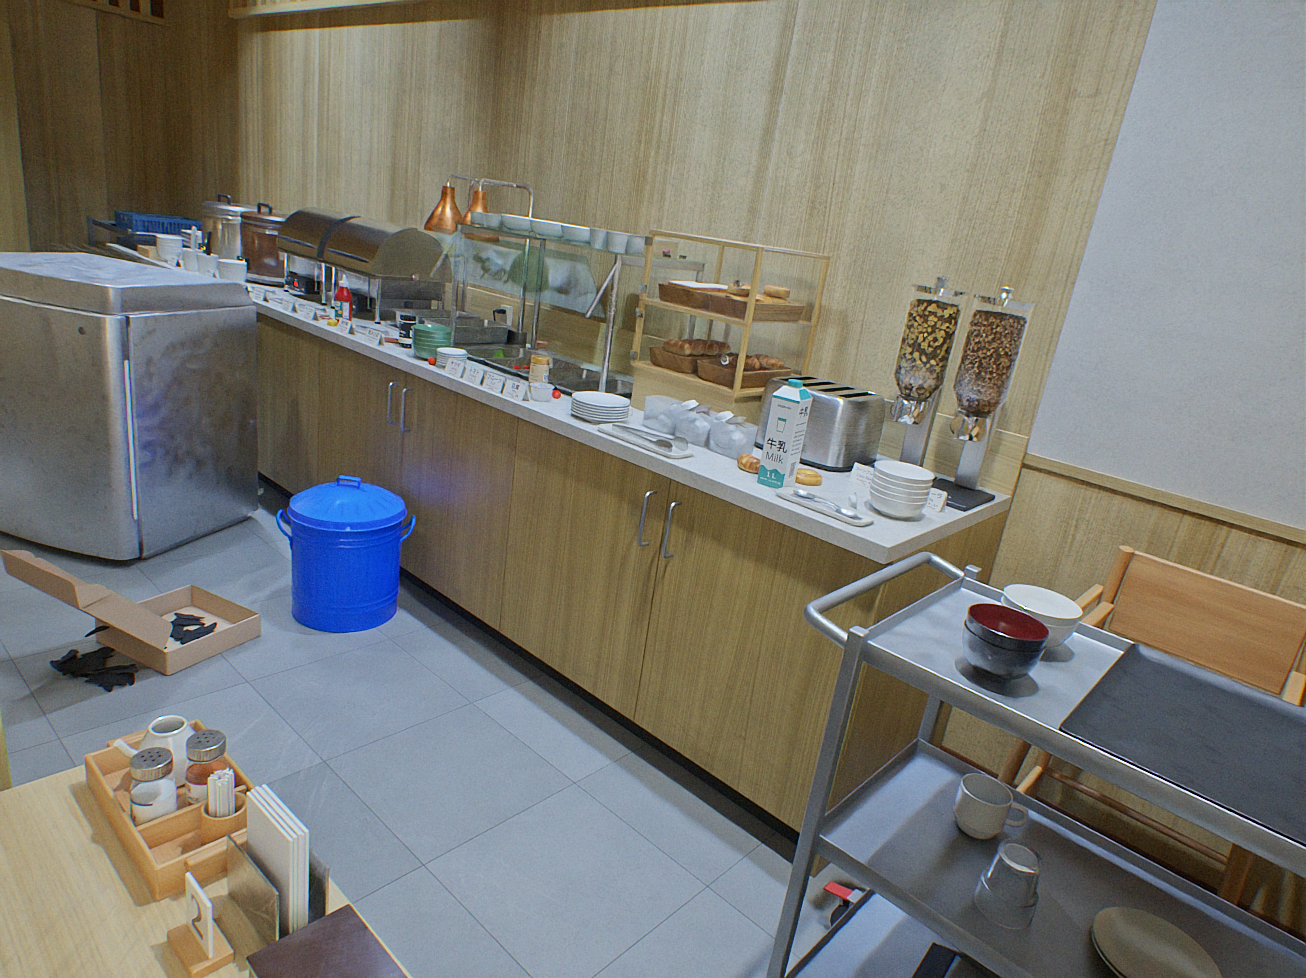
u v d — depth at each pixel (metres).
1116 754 0.990
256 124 4.708
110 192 5.462
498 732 2.303
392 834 1.887
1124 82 1.884
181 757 0.924
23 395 2.723
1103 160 1.934
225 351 3.071
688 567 2.047
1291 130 1.702
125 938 0.757
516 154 3.284
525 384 2.619
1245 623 1.739
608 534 2.223
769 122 2.507
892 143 2.263
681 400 2.387
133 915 0.781
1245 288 1.791
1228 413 1.843
